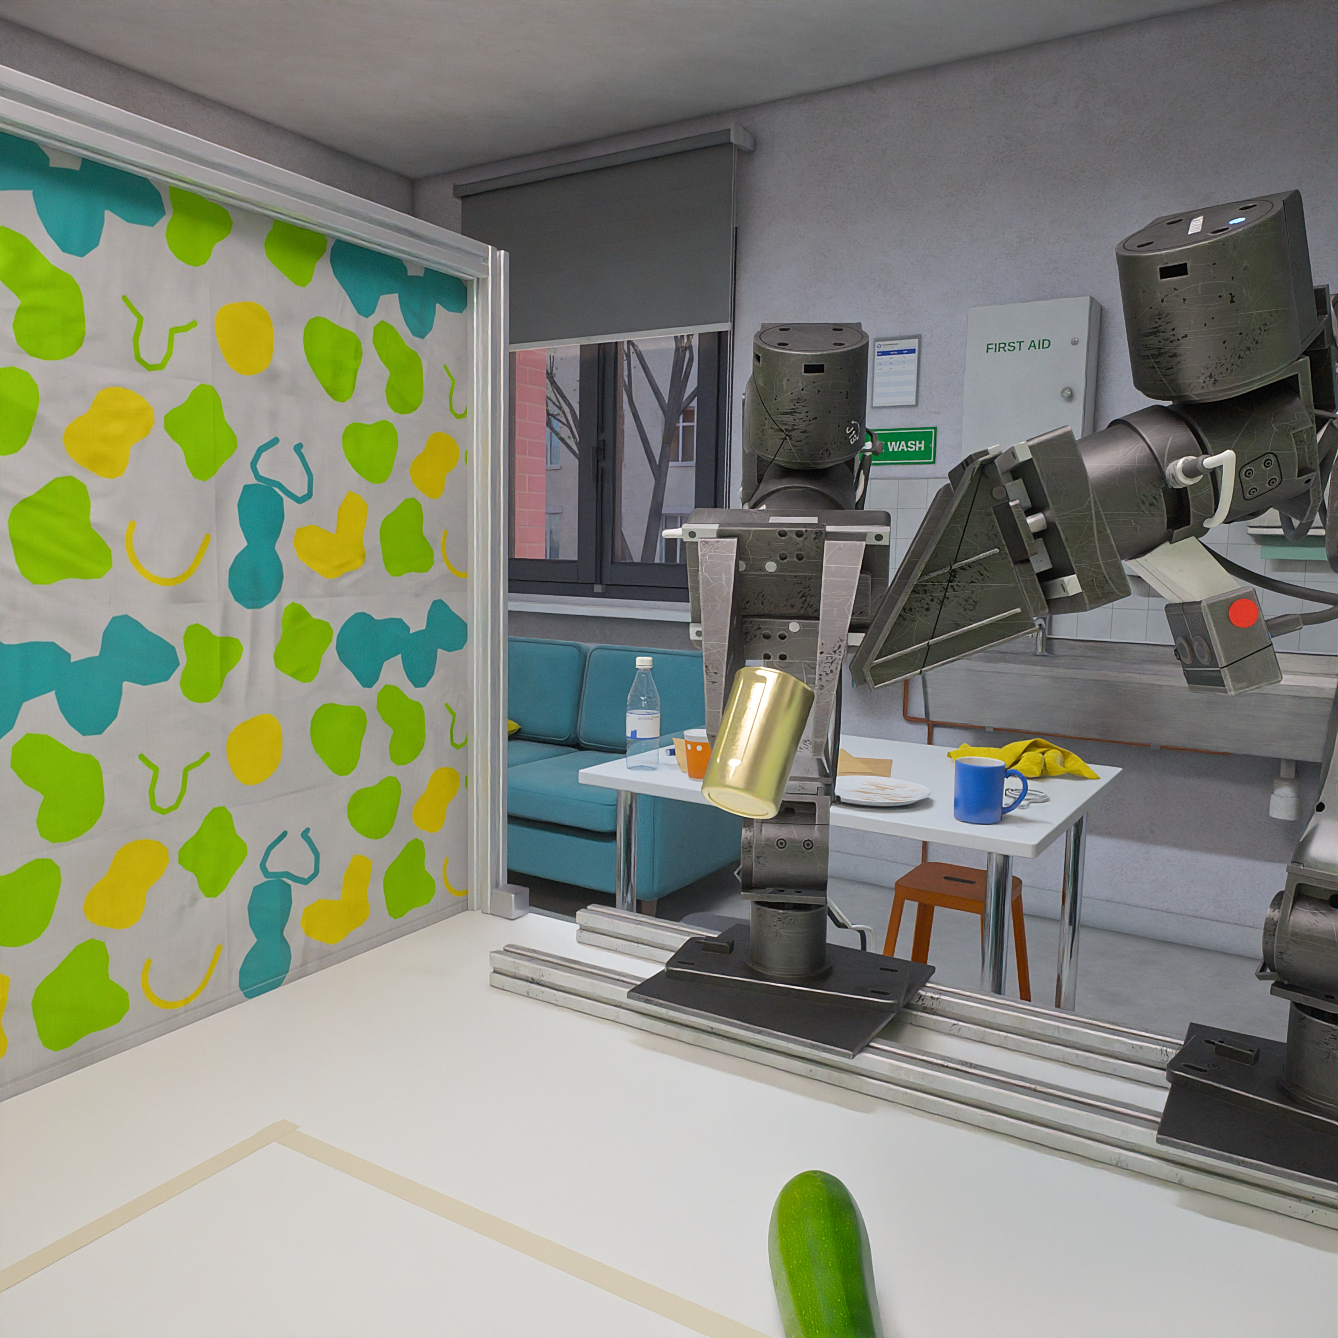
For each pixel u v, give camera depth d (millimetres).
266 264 868
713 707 499
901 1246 606
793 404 563
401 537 1017
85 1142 692
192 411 822
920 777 2096
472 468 1082
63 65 3453
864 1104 759
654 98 3789
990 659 3449
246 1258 584
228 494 854
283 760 920
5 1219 613
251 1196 639
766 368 564
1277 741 2794
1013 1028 847
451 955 1013
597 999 892
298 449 909
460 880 1126
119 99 3611
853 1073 777
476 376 1072
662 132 4038
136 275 776
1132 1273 587
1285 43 2980
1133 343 451
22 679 730
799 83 3642
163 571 812
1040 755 2095
